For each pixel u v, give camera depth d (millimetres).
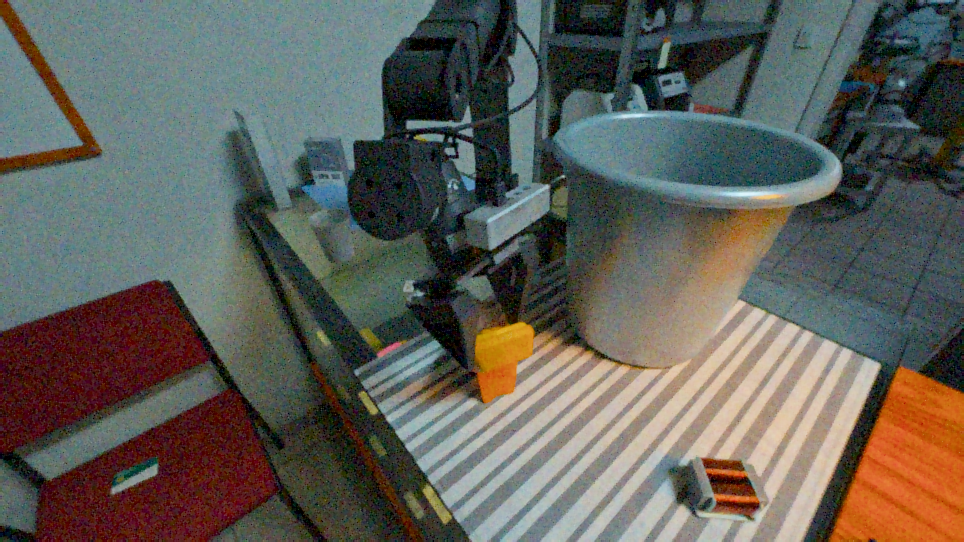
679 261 377
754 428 431
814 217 2827
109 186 820
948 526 351
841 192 2913
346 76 1026
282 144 999
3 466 919
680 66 2067
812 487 379
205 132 885
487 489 381
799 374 491
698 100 2119
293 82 953
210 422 1003
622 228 384
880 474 389
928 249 2453
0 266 768
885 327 1887
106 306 853
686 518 358
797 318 1948
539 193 324
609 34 1299
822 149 387
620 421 441
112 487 870
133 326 896
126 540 784
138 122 805
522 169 1637
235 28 838
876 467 395
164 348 951
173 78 810
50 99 707
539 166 1638
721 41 1932
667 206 345
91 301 842
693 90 2119
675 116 519
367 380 494
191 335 983
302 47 933
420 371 504
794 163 418
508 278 417
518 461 404
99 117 765
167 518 817
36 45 673
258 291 1131
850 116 2807
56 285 836
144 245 905
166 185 882
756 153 469
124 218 860
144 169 845
